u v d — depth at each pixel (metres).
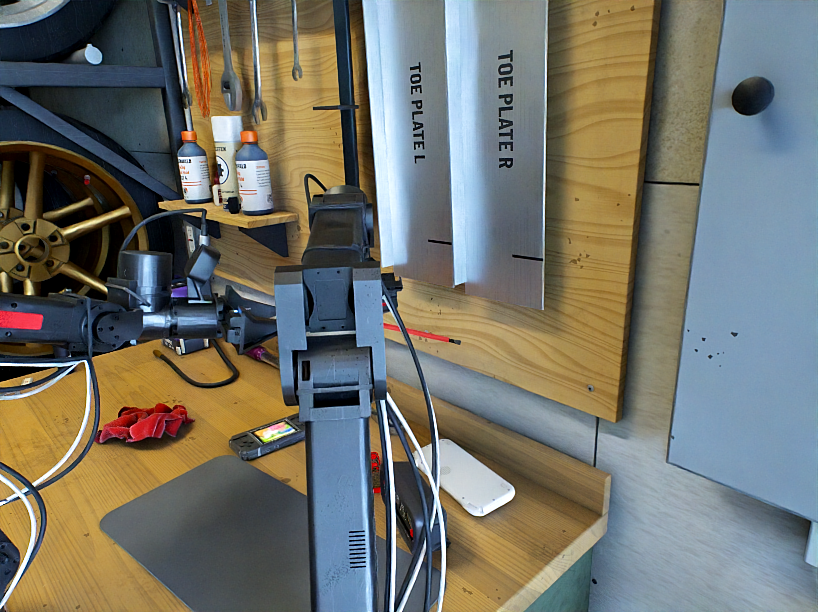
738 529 0.723
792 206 0.509
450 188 0.828
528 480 0.908
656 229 0.706
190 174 1.400
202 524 0.833
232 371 1.340
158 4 1.467
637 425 0.790
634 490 0.818
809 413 0.538
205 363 1.390
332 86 1.056
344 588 0.453
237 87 1.227
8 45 1.342
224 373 1.331
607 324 0.762
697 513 0.757
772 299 0.538
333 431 0.467
